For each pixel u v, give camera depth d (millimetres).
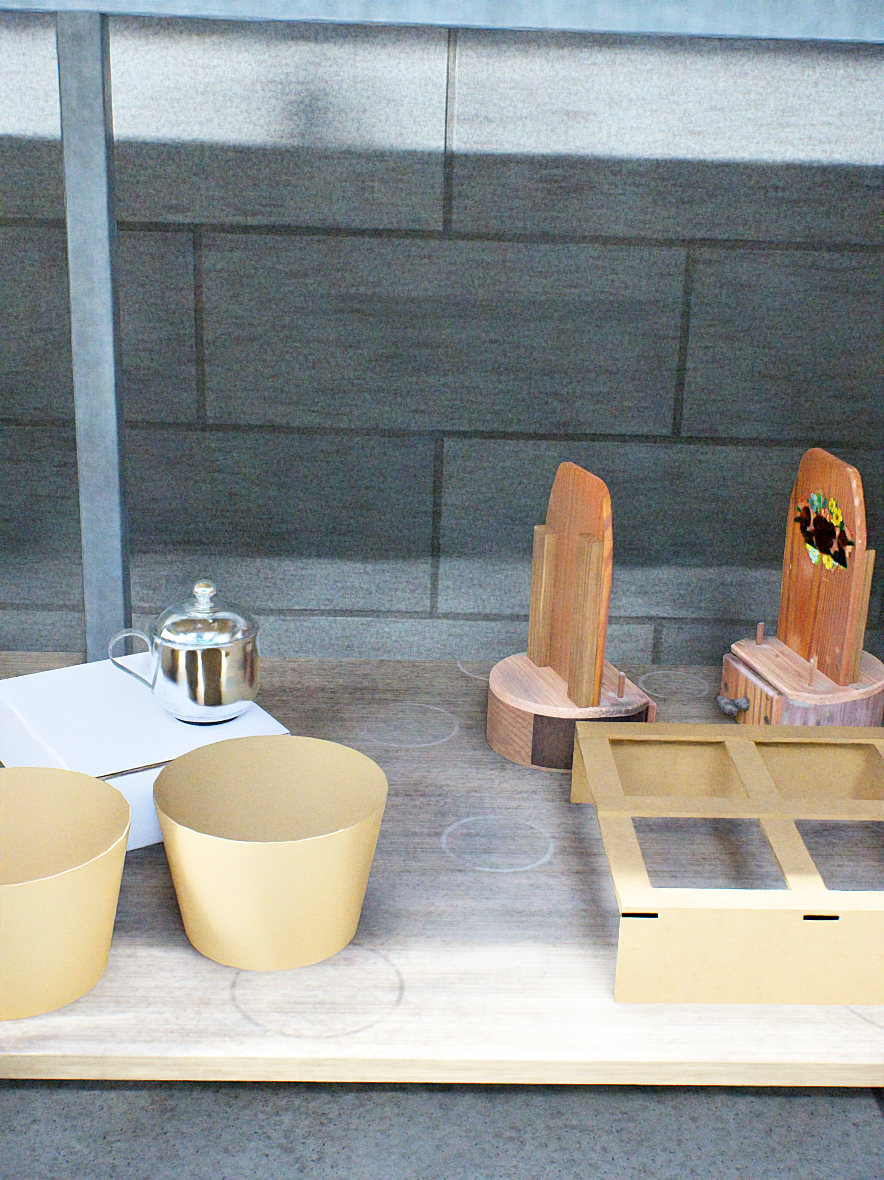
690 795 1299
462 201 1573
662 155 1563
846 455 1678
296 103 1535
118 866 1004
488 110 1543
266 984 1037
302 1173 1181
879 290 1617
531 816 1273
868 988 1033
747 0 722
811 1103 1281
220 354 1619
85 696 1301
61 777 1083
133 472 1660
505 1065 972
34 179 1552
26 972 974
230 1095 1264
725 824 1272
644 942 1015
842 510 1373
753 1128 1249
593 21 723
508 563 1709
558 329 1621
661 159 1565
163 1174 1175
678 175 1571
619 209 1580
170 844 1038
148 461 1656
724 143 1561
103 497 1472
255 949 1042
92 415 1444
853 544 1359
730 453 1674
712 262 1602
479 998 1030
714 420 1660
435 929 1107
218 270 1589
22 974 973
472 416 1651
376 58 1523
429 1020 1005
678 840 1243
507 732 1364
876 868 1212
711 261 1602
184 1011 1005
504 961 1072
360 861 1049
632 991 1028
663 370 1640
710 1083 982
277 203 1568
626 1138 1232
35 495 1666
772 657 1458
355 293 1602
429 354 1626
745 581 1725
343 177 1561
